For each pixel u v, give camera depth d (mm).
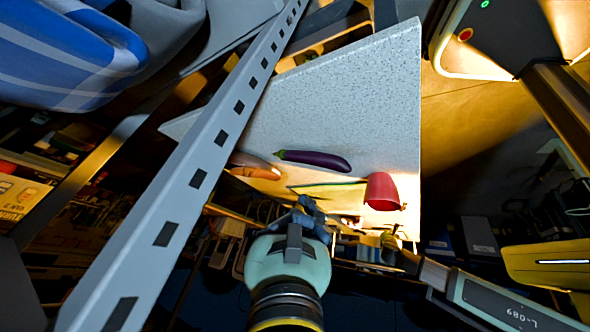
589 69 933
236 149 561
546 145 1400
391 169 509
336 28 631
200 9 238
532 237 2465
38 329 88
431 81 1139
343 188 681
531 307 380
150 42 239
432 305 35552
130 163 3889
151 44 243
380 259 1525
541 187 1892
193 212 120
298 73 303
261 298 130
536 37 667
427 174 2083
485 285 433
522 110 1194
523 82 760
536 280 413
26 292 122
